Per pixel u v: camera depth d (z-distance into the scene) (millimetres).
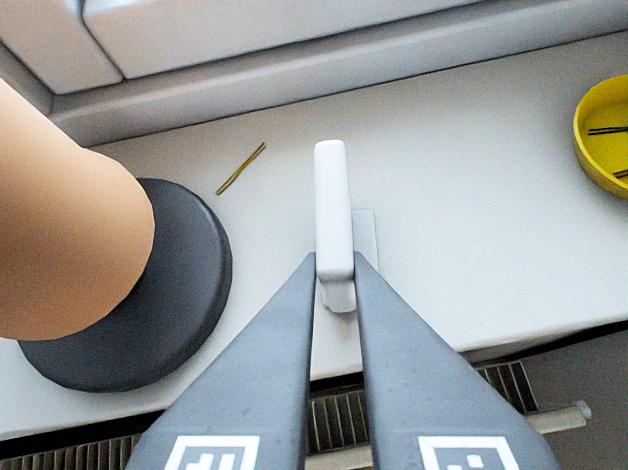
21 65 250
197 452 84
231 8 235
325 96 294
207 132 293
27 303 154
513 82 279
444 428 88
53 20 223
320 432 436
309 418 442
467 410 93
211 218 246
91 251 161
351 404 443
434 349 115
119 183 181
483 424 89
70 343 224
